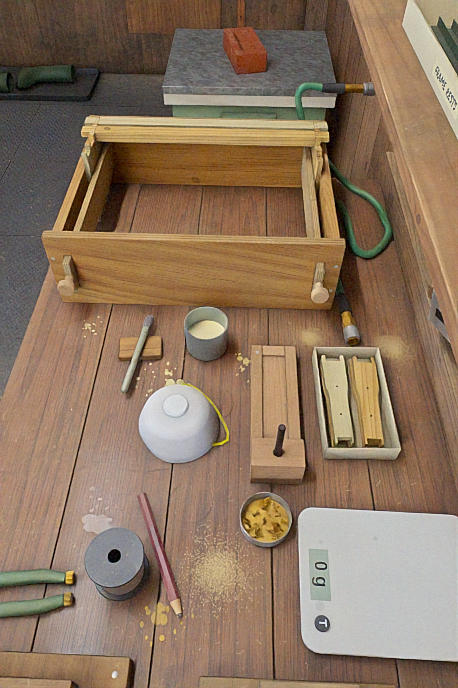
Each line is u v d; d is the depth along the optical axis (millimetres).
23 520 713
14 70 3438
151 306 963
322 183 995
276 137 1033
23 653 598
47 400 834
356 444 784
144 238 852
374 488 744
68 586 661
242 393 844
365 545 676
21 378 861
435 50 554
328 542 678
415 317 936
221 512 721
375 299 976
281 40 1914
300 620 637
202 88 1689
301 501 732
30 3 3155
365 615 625
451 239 405
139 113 3129
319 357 884
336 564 661
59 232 861
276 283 912
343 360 858
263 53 1703
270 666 607
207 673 602
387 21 677
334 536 683
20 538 698
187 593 656
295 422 783
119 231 1097
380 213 1121
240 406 829
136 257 879
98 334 921
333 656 613
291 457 714
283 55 1834
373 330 929
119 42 3305
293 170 1163
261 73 1746
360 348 865
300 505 728
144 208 1146
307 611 627
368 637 610
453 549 673
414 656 598
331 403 806
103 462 768
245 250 859
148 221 1118
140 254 873
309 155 1080
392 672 603
